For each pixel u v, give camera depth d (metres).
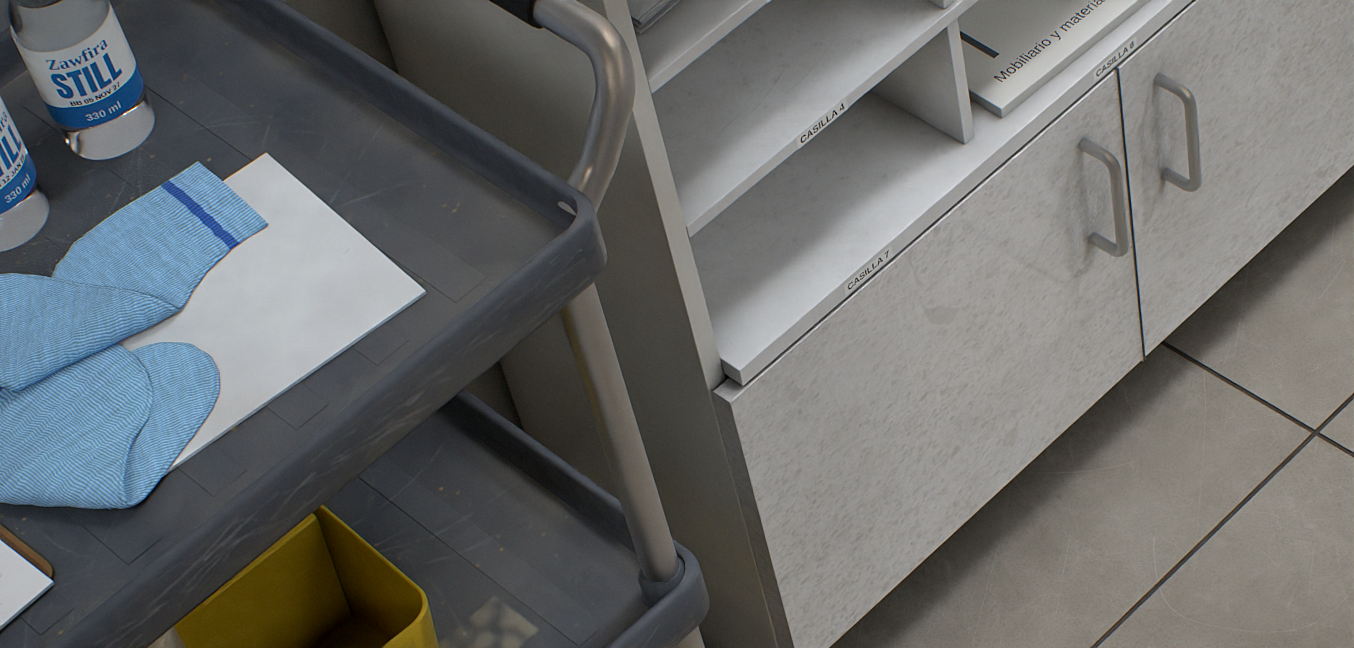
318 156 1.760
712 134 2.104
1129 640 2.491
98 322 1.666
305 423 1.620
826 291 2.181
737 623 2.447
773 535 2.285
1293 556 2.521
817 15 2.169
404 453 2.054
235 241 1.715
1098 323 2.493
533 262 1.635
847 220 2.225
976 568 2.566
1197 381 2.664
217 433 1.621
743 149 2.089
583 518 1.990
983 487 2.488
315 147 1.765
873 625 2.543
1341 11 2.534
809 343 2.191
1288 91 2.535
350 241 1.703
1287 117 2.557
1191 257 2.555
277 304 1.679
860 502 2.355
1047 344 2.448
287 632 1.922
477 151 1.721
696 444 2.251
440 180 1.729
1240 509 2.563
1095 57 2.298
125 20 1.871
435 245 1.694
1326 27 2.529
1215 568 2.526
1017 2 2.337
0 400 1.662
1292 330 2.686
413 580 1.979
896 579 2.457
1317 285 2.716
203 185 1.750
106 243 1.731
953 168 2.243
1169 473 2.601
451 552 1.989
